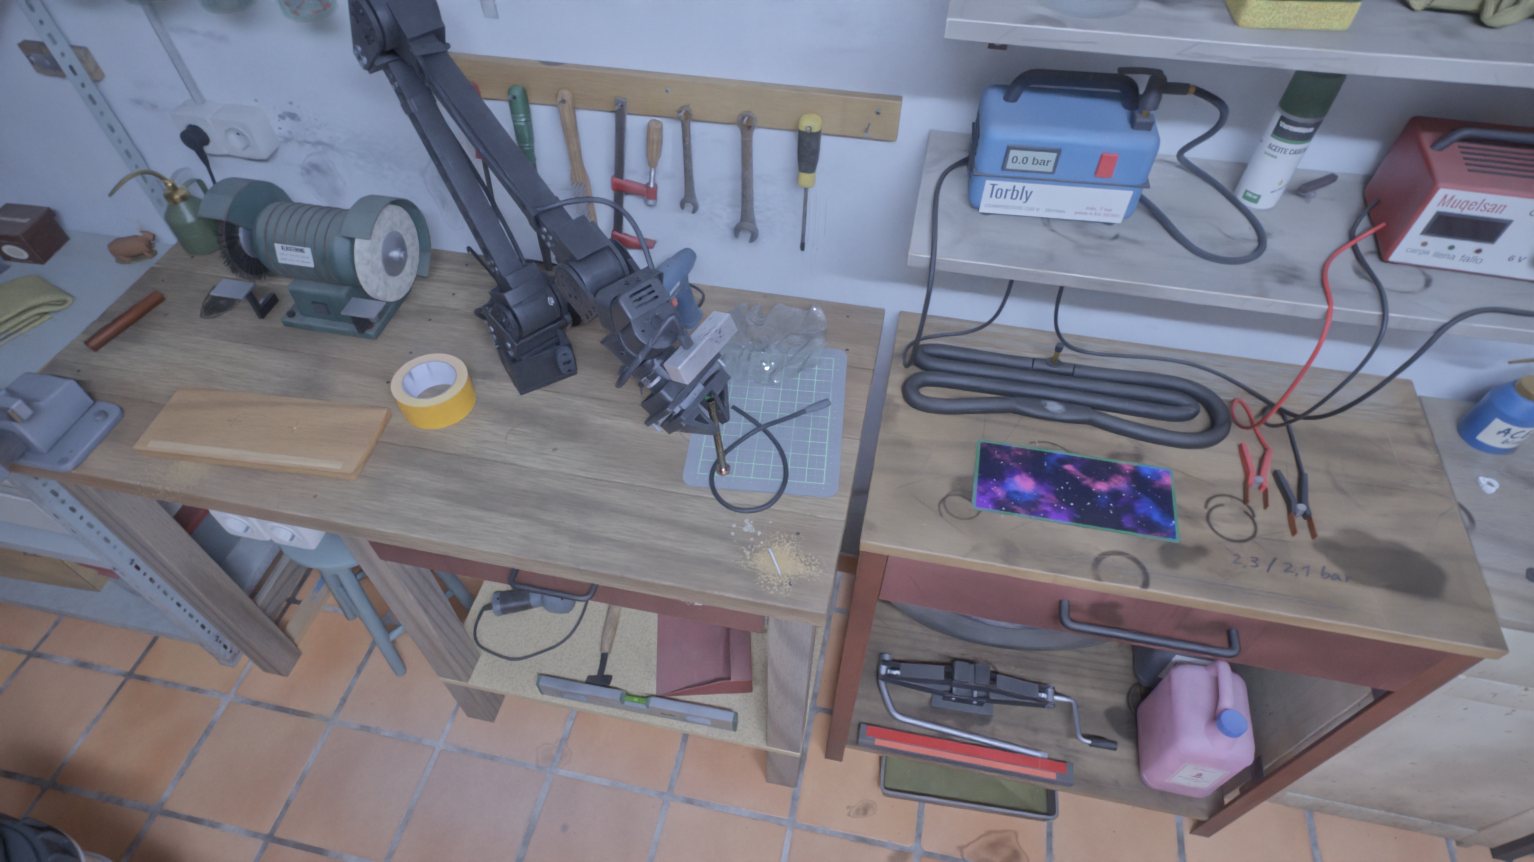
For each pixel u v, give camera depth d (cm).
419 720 191.8
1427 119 99.4
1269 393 131.3
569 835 176.0
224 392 131.8
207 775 184.6
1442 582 110.2
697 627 181.0
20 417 116.9
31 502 158.8
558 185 142.0
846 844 174.2
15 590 199.6
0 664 201.6
